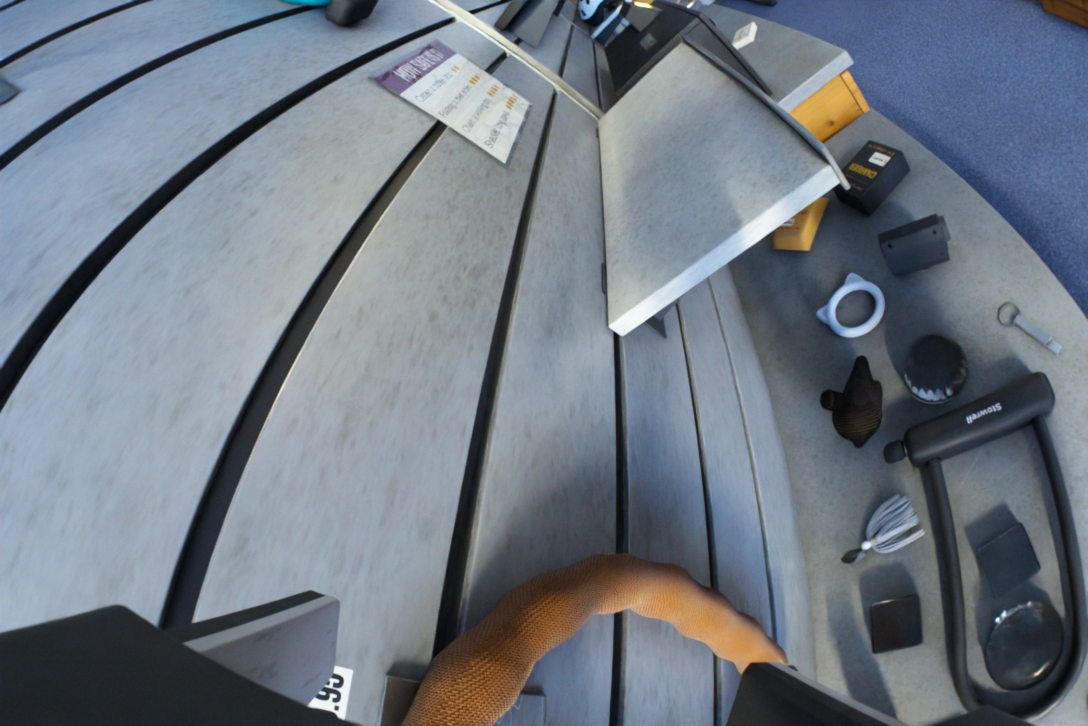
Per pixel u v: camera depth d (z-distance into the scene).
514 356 0.255
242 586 0.115
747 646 0.216
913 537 0.306
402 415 0.190
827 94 0.587
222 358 0.145
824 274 0.538
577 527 0.224
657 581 0.192
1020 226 0.760
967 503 0.275
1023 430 0.246
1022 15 0.675
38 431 0.082
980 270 0.331
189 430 0.125
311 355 0.173
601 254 0.394
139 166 0.141
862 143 0.546
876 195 0.476
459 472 0.195
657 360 0.366
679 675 0.215
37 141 0.104
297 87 0.239
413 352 0.209
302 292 0.182
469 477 0.212
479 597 0.170
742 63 0.605
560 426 0.252
